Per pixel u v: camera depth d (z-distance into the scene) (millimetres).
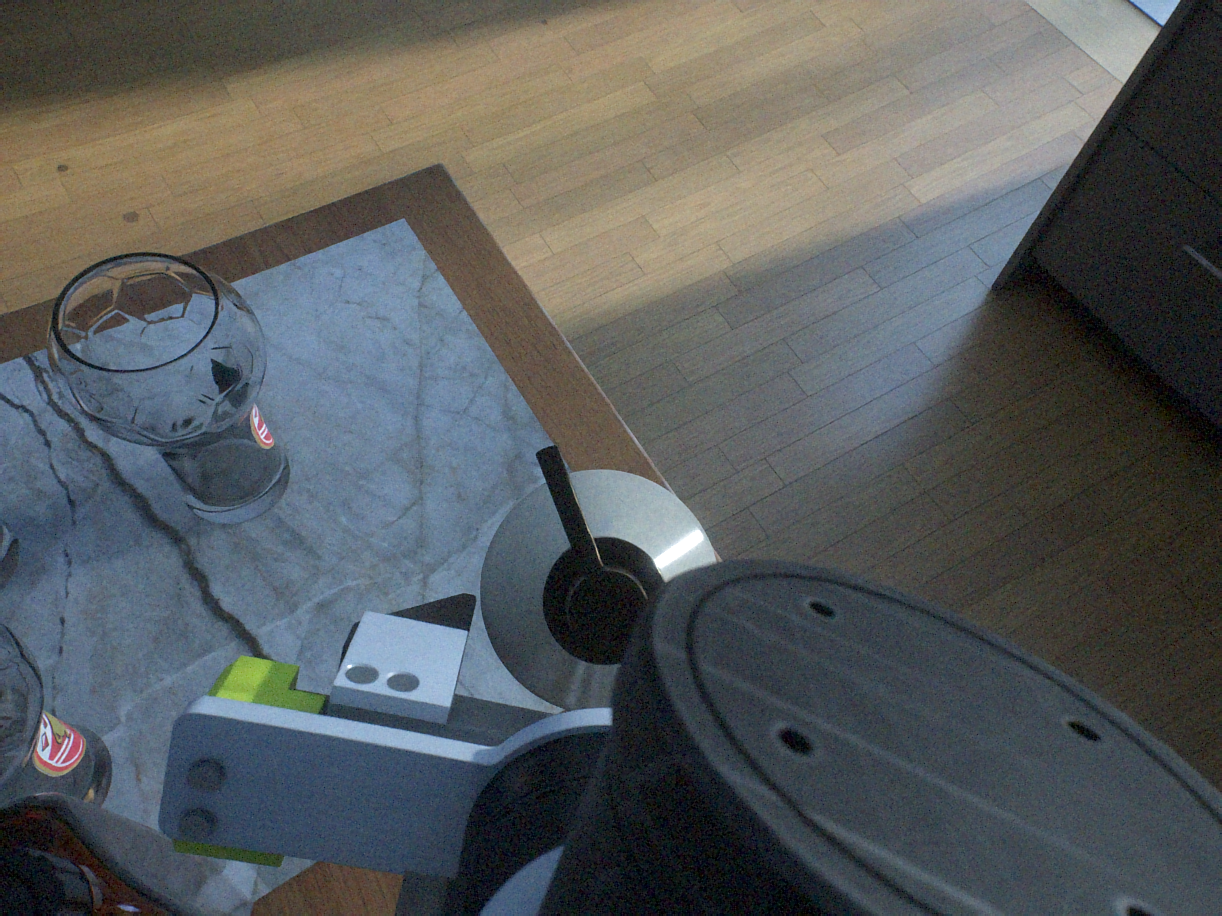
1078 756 92
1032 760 89
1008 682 101
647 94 2232
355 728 187
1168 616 1687
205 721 183
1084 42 2358
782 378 1881
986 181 2147
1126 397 1895
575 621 222
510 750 186
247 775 187
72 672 494
